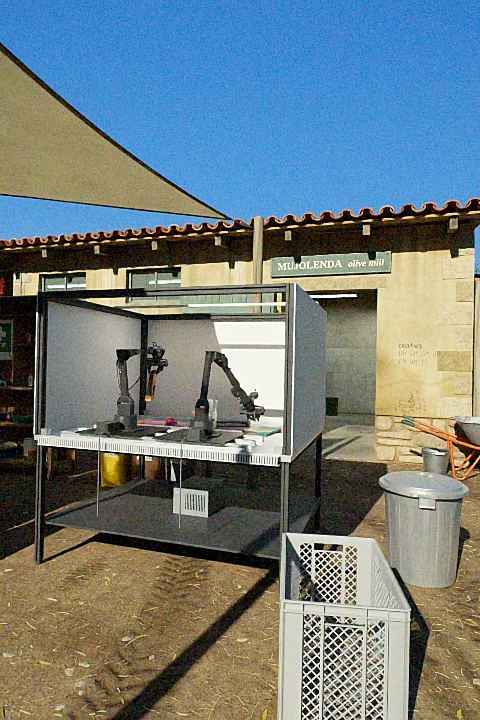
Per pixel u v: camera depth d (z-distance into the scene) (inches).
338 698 55.62
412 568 93.70
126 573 96.89
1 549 107.83
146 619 79.66
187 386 139.63
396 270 218.03
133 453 93.11
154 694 61.62
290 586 78.53
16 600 85.07
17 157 112.49
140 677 64.91
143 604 84.63
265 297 234.04
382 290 219.91
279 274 235.29
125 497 120.69
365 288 222.45
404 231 217.08
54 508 138.60
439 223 216.74
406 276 216.57
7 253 284.39
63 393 109.15
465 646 73.90
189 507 107.60
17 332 185.44
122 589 90.11
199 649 71.61
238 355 134.73
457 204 191.00
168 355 141.74
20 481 168.76
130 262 265.15
